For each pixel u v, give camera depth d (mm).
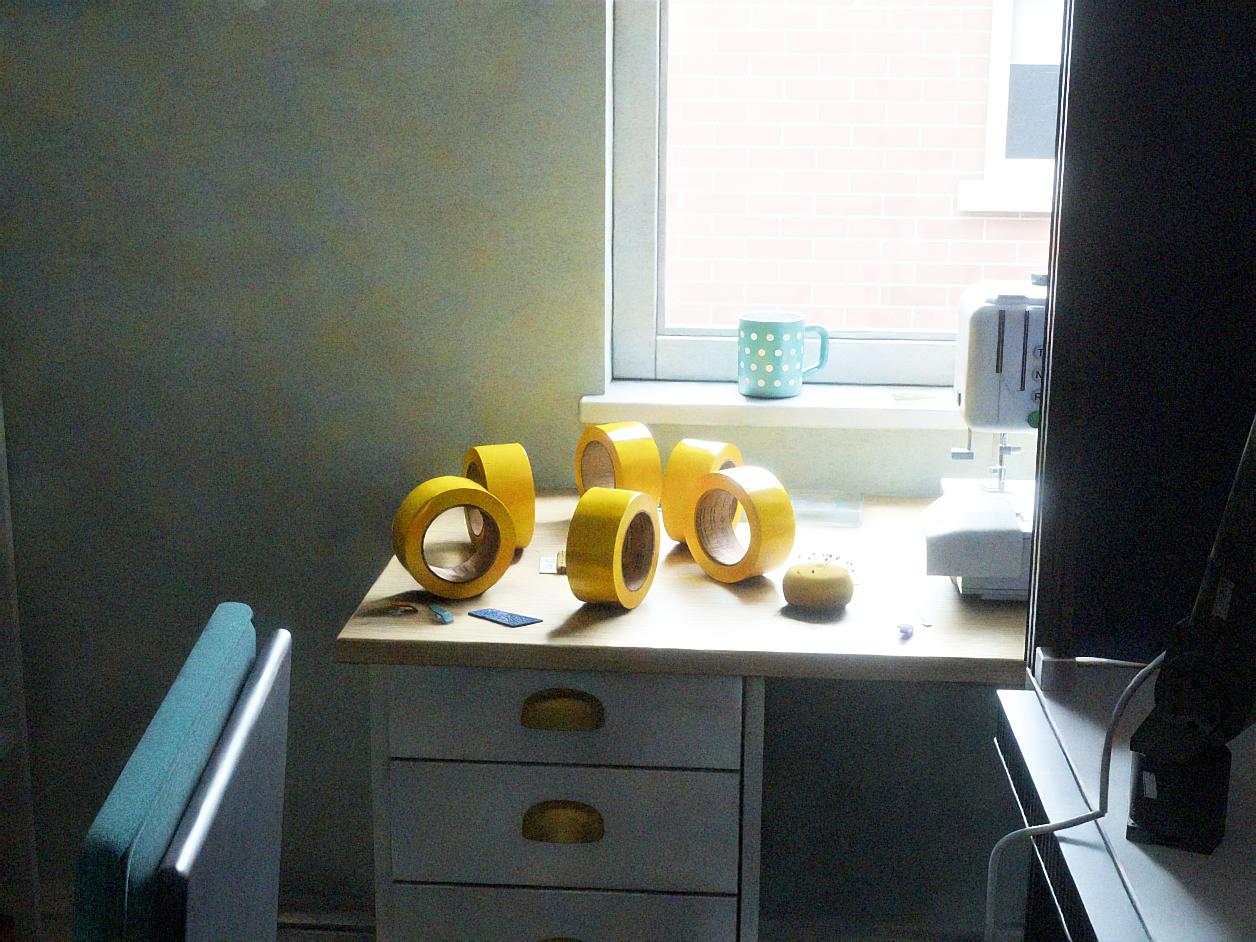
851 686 2373
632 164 2334
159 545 2398
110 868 971
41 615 2434
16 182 2298
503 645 1751
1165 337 1481
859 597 1891
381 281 2293
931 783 2396
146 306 2323
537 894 1845
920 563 2006
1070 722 1415
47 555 2413
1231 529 1140
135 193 2290
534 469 2336
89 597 2422
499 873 1842
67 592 2423
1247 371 1490
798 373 2296
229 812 1121
